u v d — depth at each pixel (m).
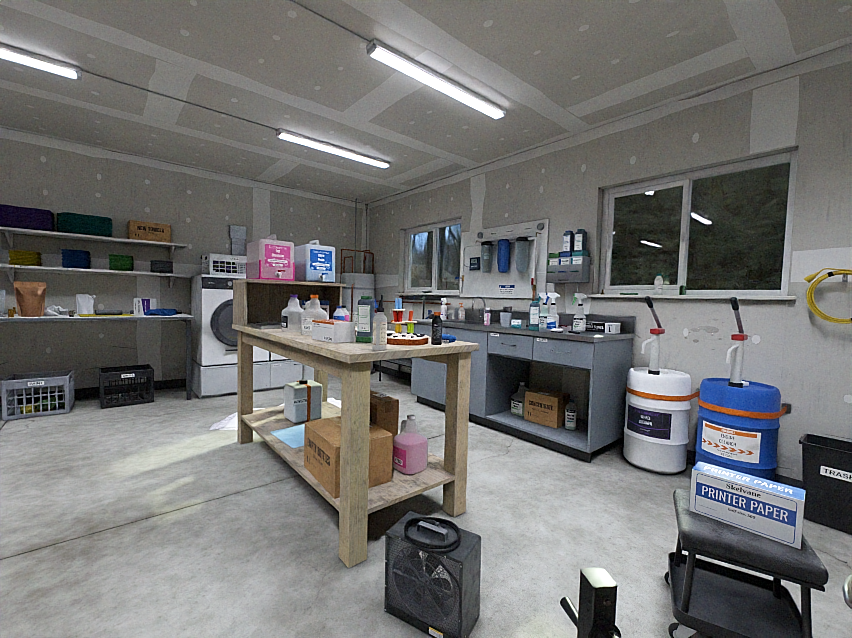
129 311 4.184
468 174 4.327
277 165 4.336
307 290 3.214
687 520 1.288
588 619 0.876
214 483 2.255
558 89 2.638
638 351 2.966
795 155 2.347
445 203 4.625
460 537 1.323
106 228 3.818
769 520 1.197
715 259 7.801
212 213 4.644
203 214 4.583
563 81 2.541
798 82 2.266
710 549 1.196
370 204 5.929
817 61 2.205
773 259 7.047
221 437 2.978
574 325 3.007
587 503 2.141
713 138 2.585
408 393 4.516
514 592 1.472
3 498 2.034
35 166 3.663
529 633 1.292
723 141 2.544
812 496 2.006
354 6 1.934
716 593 1.374
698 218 8.152
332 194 5.508
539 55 2.280
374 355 1.565
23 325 3.672
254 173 4.647
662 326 2.836
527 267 3.716
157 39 2.227
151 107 3.050
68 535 1.742
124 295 4.148
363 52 2.296
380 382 5.063
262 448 2.786
